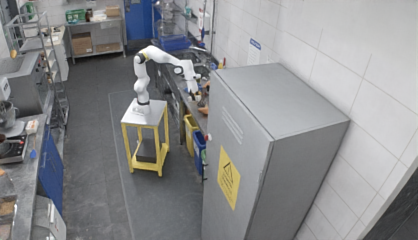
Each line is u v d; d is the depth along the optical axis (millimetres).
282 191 1226
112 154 3327
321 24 1194
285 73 1441
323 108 1172
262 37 2400
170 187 2969
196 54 3848
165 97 4142
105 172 3070
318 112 1142
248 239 1401
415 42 787
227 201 1520
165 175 3110
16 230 1444
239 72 1410
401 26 824
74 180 2920
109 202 2728
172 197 2857
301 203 1398
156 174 3112
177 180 3061
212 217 1886
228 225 1580
